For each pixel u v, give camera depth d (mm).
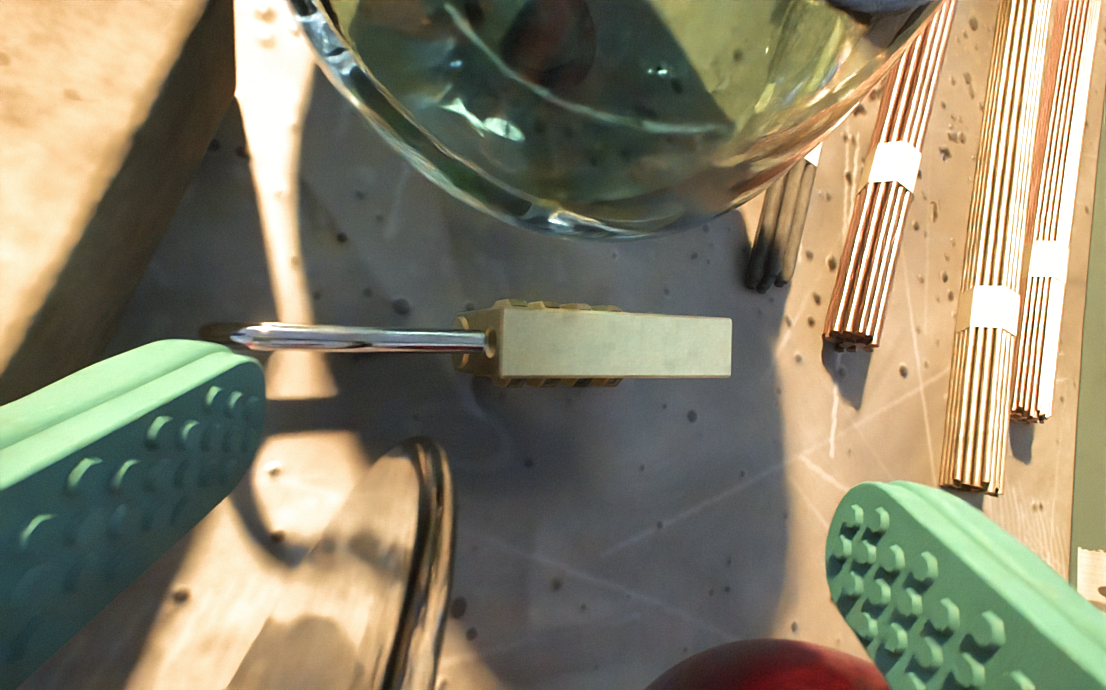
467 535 130
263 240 119
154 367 58
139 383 55
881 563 66
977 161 238
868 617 66
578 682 138
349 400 123
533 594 135
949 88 237
